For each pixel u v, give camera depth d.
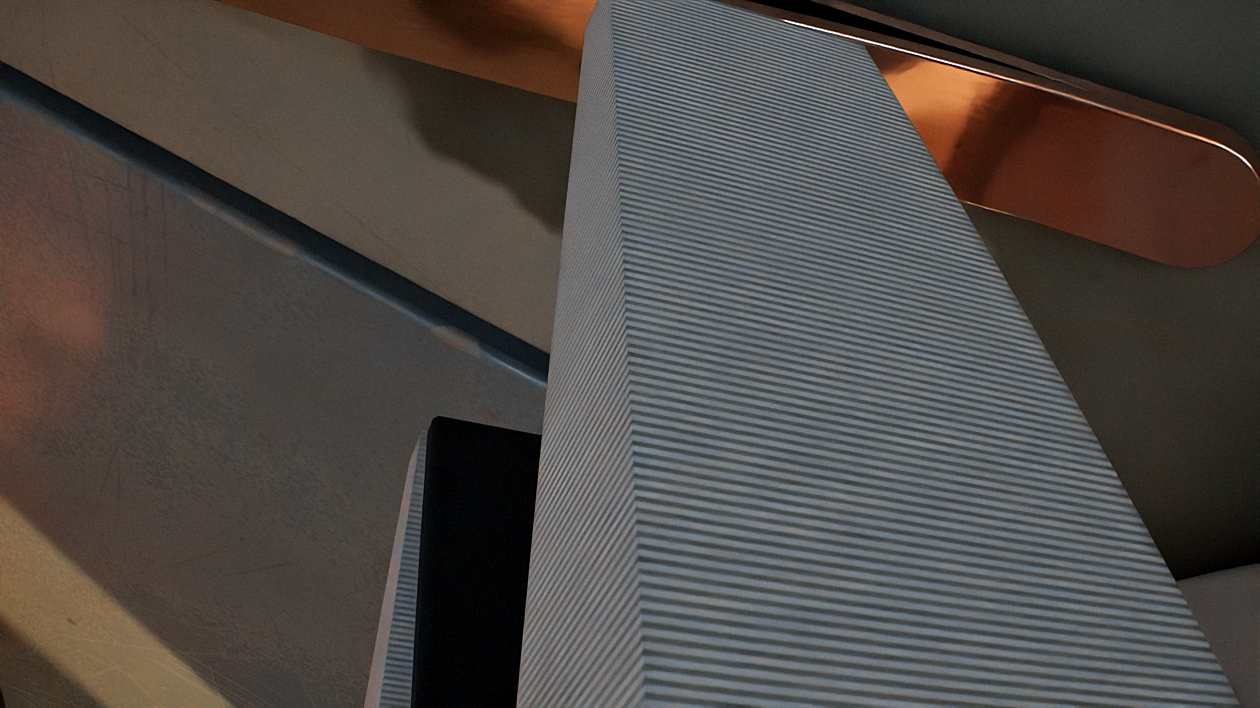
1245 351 0.093
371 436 0.139
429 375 0.129
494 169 0.108
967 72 0.082
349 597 0.163
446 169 0.110
